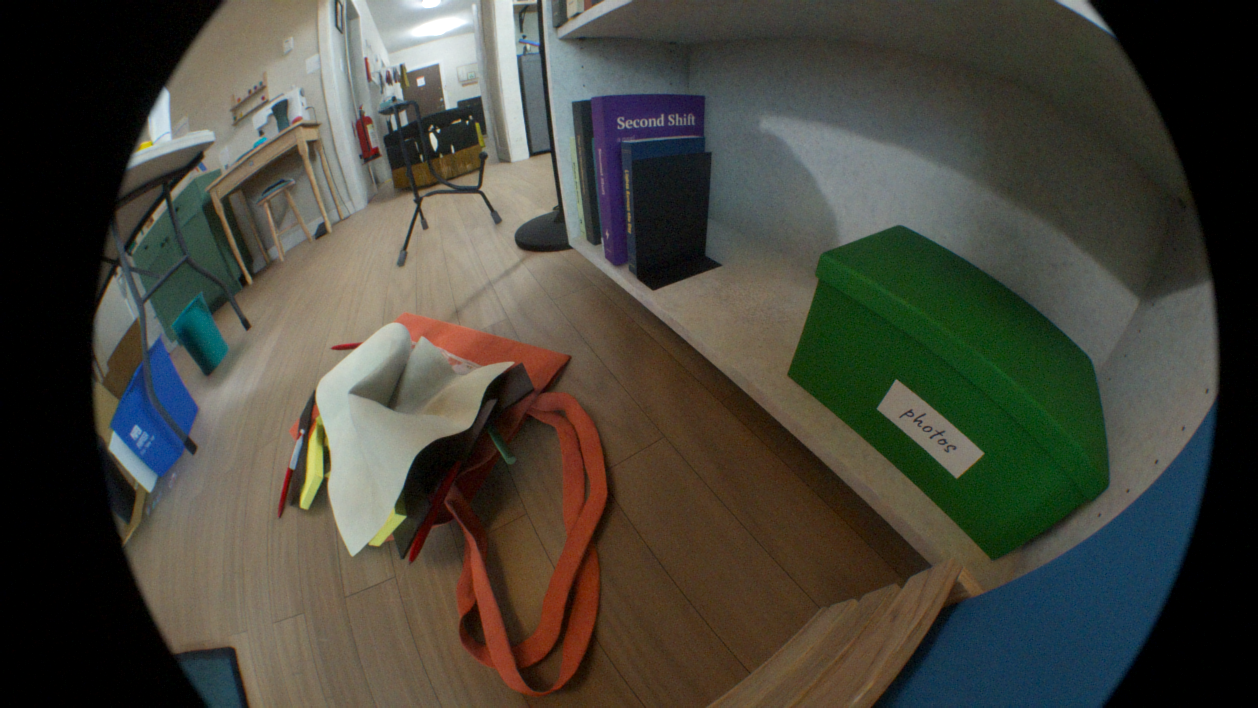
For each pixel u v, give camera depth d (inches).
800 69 12.39
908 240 10.32
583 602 9.14
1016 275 8.49
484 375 13.66
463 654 7.33
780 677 5.70
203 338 15.13
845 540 10.31
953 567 3.80
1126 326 3.68
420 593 8.64
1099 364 5.38
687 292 16.45
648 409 15.19
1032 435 4.55
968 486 6.67
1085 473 3.04
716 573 9.93
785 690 4.65
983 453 6.07
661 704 6.73
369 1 50.42
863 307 8.31
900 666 2.84
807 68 12.05
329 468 10.95
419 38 131.23
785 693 4.50
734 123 17.95
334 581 7.92
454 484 11.28
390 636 7.08
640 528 11.21
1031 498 4.71
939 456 7.44
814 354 10.64
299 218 44.29
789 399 11.41
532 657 7.49
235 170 22.90
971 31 3.11
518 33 57.84
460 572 9.53
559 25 11.97
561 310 20.99
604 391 16.00
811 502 11.60
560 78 14.57
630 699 6.85
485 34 52.50
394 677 5.92
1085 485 3.01
